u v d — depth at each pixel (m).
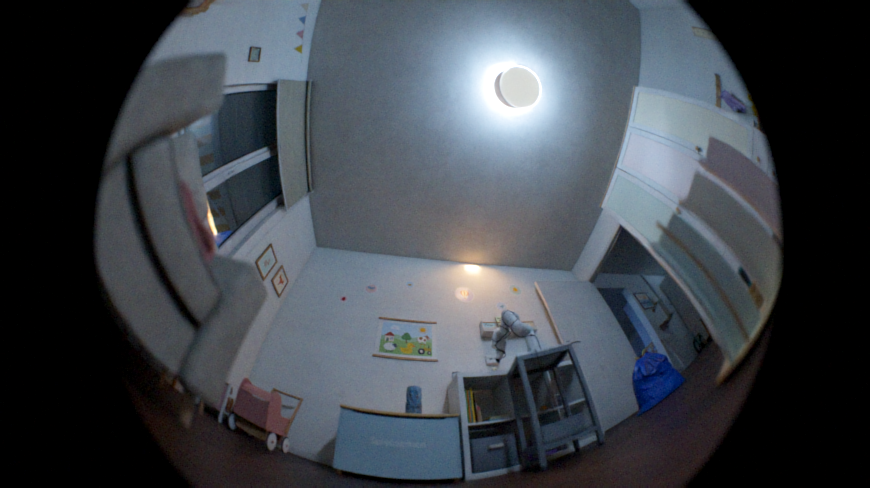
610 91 1.578
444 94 1.775
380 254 2.820
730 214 0.171
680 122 0.744
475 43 1.457
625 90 1.517
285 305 1.847
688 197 0.357
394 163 2.163
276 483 0.163
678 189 0.934
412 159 2.148
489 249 2.839
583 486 0.171
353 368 1.522
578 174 2.239
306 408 1.117
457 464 0.759
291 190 1.810
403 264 2.730
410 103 1.815
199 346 0.247
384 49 1.465
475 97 1.793
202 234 0.311
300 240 2.229
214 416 0.472
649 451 0.132
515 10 1.179
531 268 3.064
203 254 0.322
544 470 0.518
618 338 1.825
